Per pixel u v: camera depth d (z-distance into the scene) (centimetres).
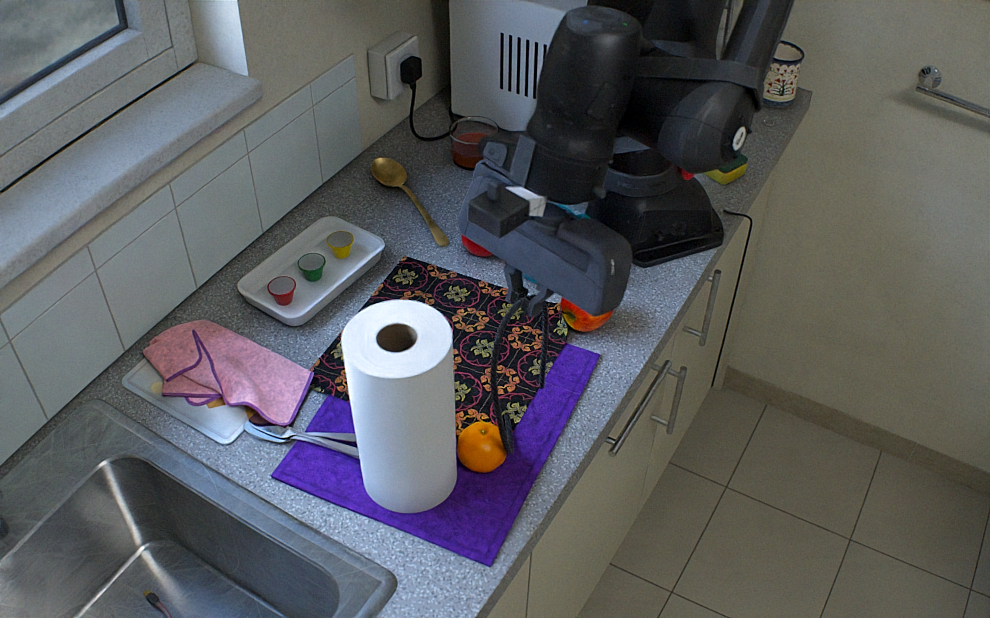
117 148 112.2
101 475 109.3
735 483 218.1
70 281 109.0
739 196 150.2
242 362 120.0
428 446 97.3
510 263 96.2
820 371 220.9
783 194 196.9
